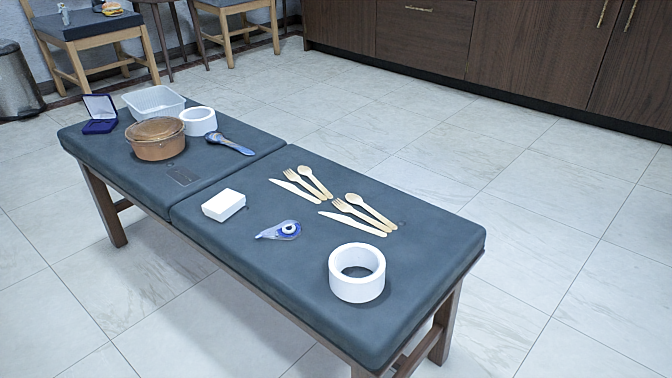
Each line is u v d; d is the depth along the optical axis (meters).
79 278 1.459
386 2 2.676
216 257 0.930
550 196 1.765
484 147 2.095
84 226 1.679
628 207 1.697
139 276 1.458
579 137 2.150
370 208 0.971
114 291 1.408
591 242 1.542
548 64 2.203
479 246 0.911
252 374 1.159
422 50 2.650
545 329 1.254
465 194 1.789
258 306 1.341
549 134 2.183
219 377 1.155
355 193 1.028
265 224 0.942
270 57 3.244
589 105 2.160
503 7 2.231
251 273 0.850
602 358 1.178
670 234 1.569
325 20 3.071
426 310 0.789
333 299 0.769
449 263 0.836
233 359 1.196
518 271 1.436
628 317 1.284
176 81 2.887
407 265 0.832
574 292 1.361
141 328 1.288
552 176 1.881
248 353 1.210
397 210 0.971
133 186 1.090
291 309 0.803
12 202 1.818
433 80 2.758
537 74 2.259
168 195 1.039
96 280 1.449
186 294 1.389
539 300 1.338
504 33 2.282
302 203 1.000
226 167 1.135
